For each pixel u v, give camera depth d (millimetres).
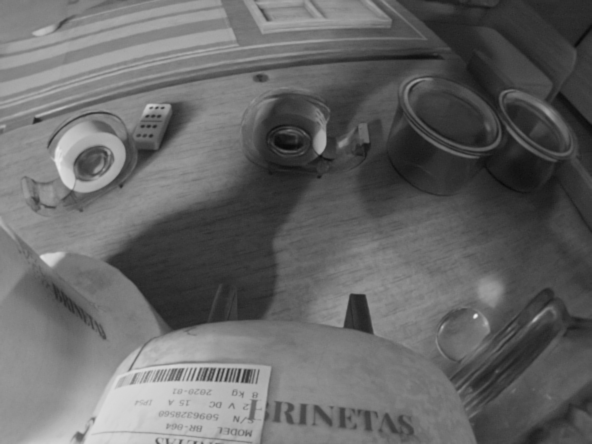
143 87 355
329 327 60
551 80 1074
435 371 58
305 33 430
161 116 308
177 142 308
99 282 156
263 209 277
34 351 75
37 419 78
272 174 296
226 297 85
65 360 90
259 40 412
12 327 67
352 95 363
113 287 155
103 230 254
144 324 148
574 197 310
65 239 246
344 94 363
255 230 266
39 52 391
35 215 255
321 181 296
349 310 88
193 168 293
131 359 57
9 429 70
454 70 421
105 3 475
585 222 302
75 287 149
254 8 434
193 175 289
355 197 291
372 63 403
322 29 439
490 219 292
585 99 1555
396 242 271
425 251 269
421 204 293
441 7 1212
